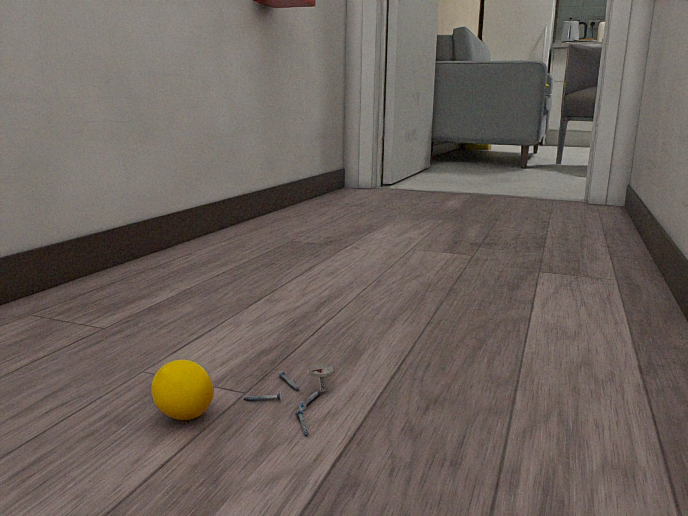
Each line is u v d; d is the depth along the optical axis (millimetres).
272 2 1669
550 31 5162
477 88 3341
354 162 2457
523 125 3295
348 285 1134
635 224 1759
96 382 726
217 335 879
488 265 1296
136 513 496
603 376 767
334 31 2232
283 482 540
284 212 1886
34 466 557
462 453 591
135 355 805
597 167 2124
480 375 763
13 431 615
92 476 544
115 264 1238
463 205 2082
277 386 724
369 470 560
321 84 2169
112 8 1165
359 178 2457
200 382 622
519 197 2285
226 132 1600
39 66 1021
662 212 1362
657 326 948
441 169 3267
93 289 1083
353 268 1253
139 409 664
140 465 562
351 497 521
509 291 1115
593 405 691
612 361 813
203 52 1464
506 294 1097
